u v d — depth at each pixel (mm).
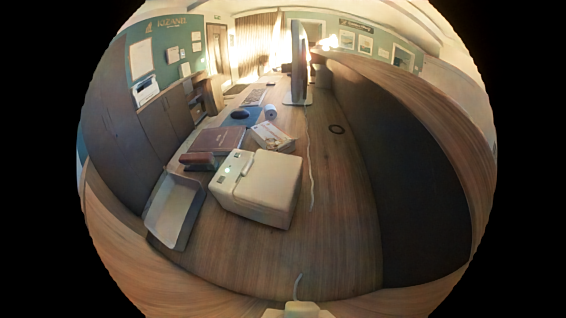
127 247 54
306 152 450
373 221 275
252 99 744
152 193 1072
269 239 264
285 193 220
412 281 78
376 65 101
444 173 96
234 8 1758
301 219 297
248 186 229
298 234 272
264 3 1781
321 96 815
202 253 221
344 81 604
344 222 285
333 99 788
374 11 1204
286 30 2864
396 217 207
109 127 362
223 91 3362
